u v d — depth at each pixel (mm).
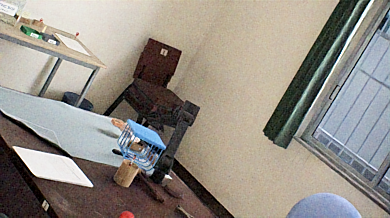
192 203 3603
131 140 3869
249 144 5972
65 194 2901
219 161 6145
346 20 5485
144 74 6269
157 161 3596
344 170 5382
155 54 6258
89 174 3234
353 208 3935
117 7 5968
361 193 5151
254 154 5908
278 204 5614
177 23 6418
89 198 2991
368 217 5062
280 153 5732
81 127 3772
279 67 5975
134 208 3148
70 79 6028
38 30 5315
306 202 3940
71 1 5688
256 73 6127
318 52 5572
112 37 6079
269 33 6148
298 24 5959
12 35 4836
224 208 5961
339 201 3917
